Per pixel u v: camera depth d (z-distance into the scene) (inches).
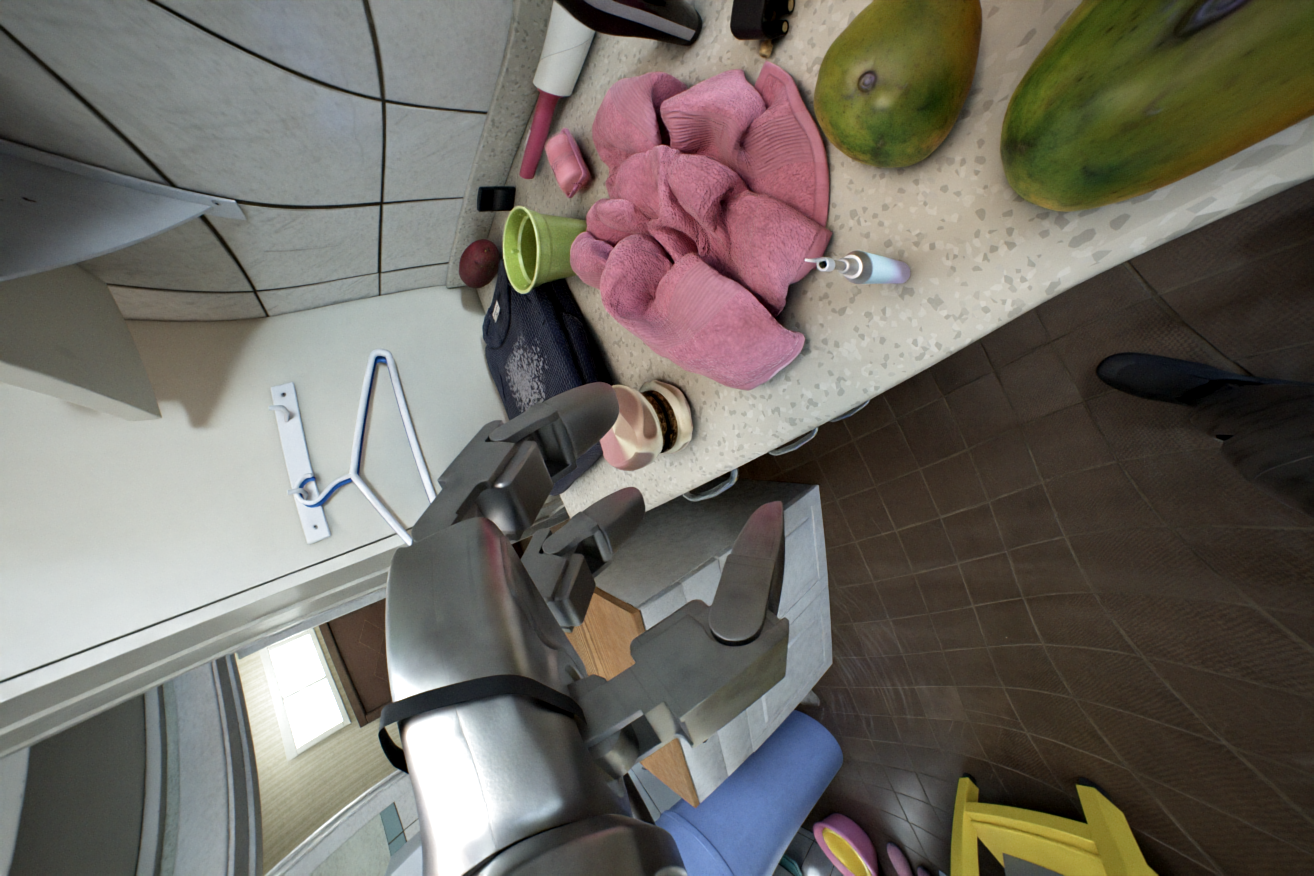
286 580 17.33
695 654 3.69
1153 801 32.09
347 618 116.54
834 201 9.64
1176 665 28.12
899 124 6.16
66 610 14.20
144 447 16.29
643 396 15.24
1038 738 36.24
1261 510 23.82
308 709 99.61
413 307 27.11
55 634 13.99
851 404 11.39
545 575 6.29
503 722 2.64
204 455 17.12
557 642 4.10
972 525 38.03
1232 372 22.88
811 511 51.56
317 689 102.46
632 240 12.09
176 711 49.74
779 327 10.53
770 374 11.75
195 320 18.94
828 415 12.03
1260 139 4.49
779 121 8.94
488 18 13.66
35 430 15.47
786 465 55.62
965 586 39.72
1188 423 24.19
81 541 14.79
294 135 14.12
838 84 6.38
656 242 12.74
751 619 3.89
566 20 12.42
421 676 2.74
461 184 21.46
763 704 46.22
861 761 57.32
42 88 12.26
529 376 21.82
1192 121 4.24
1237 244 21.91
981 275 7.56
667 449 16.01
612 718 3.26
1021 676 36.00
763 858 45.74
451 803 2.26
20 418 15.49
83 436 15.79
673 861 2.34
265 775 92.27
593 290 18.65
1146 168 4.58
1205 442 24.04
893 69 5.70
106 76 12.16
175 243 15.73
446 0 12.73
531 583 4.43
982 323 7.98
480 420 27.10
